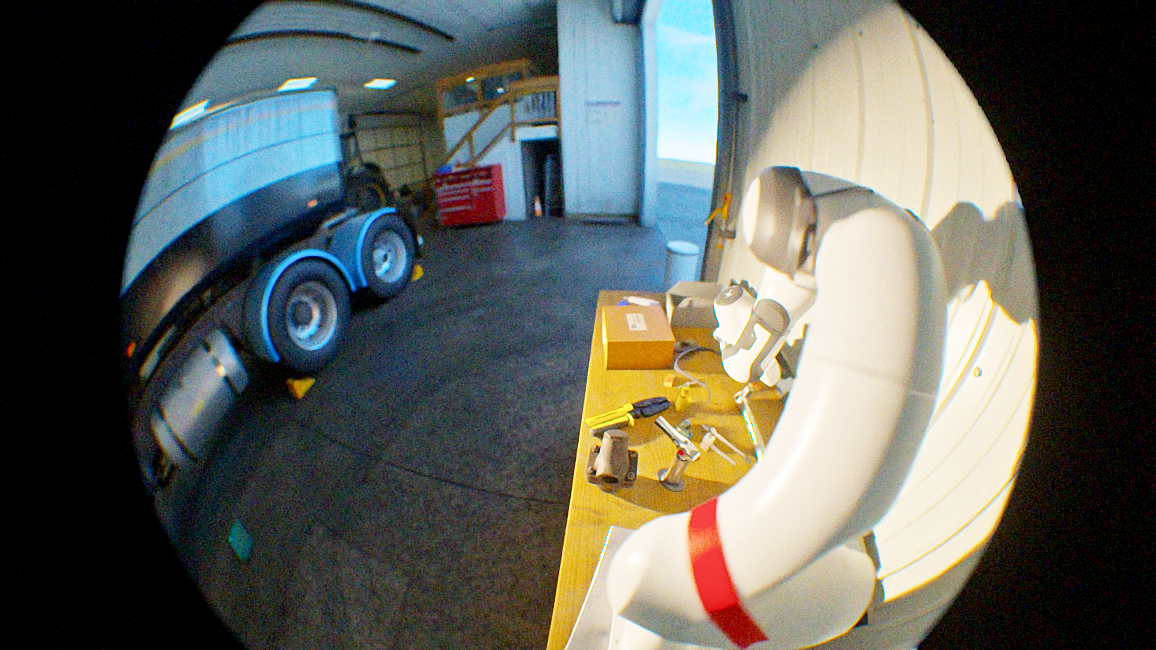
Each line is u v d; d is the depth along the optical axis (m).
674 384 0.806
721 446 0.621
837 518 0.083
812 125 0.481
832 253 0.129
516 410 1.815
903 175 0.232
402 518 1.143
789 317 0.339
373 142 9.266
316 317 2.161
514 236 5.045
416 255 3.691
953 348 0.168
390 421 1.692
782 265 0.191
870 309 0.092
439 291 3.314
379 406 1.797
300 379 1.977
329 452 1.399
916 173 0.193
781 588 0.102
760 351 0.420
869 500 0.073
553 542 1.123
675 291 1.112
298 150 1.312
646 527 0.187
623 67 3.920
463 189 5.675
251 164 0.852
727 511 0.146
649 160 4.655
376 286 2.828
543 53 6.713
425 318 2.800
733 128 0.901
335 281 2.178
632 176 5.345
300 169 1.426
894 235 0.079
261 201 1.108
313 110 1.257
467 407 1.831
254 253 1.208
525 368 2.147
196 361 0.658
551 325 2.607
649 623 0.121
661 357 0.835
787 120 0.605
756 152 0.883
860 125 0.295
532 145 6.090
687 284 1.086
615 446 0.488
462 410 1.808
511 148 5.217
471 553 1.046
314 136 1.428
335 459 1.365
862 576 0.079
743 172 1.041
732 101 0.828
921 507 0.157
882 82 0.155
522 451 1.561
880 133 0.249
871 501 0.073
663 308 1.153
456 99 5.286
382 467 1.388
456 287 3.372
